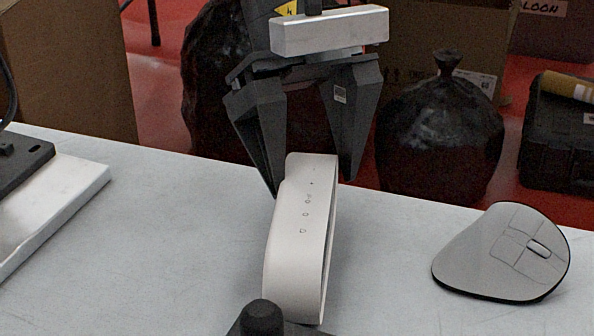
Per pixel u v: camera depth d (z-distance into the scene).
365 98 0.710
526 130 2.040
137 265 0.739
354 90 0.705
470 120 1.881
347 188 0.832
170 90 2.437
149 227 0.779
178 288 0.718
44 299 0.704
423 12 2.152
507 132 2.300
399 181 1.943
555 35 2.565
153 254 0.751
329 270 0.739
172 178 0.839
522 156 2.068
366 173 2.140
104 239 0.765
